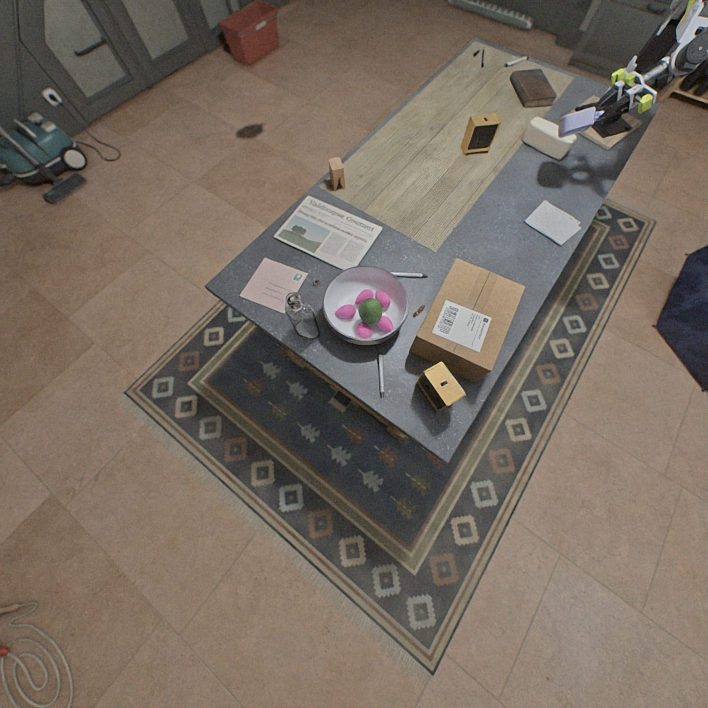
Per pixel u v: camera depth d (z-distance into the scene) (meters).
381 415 0.734
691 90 2.289
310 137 2.252
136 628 1.197
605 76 2.506
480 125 0.966
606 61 2.417
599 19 2.280
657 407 1.513
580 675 1.144
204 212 1.986
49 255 1.862
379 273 0.813
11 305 1.734
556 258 0.900
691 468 1.409
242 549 1.294
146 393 1.539
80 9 1.948
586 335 1.652
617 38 2.298
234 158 2.172
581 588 1.242
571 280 1.782
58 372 1.586
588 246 1.872
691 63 0.682
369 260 0.898
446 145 1.080
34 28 1.844
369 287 0.847
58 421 1.493
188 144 2.227
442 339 0.685
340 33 2.769
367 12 2.902
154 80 2.457
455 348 0.677
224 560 1.280
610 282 1.776
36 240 1.905
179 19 2.372
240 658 1.164
